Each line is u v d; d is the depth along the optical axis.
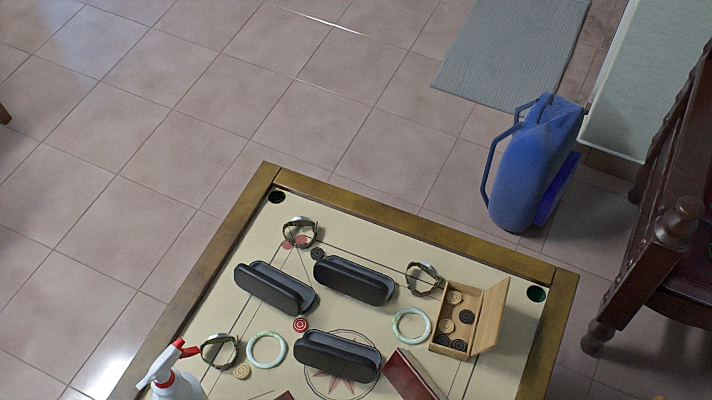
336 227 1.468
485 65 2.414
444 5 2.605
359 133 2.248
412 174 2.152
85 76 2.402
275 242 1.448
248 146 2.220
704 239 1.465
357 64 2.429
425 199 2.099
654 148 1.860
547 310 1.338
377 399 1.257
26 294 1.922
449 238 1.433
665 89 1.817
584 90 2.352
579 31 2.520
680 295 1.473
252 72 2.409
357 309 1.359
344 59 2.444
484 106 2.313
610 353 1.814
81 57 2.456
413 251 1.434
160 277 1.950
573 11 2.567
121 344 1.836
